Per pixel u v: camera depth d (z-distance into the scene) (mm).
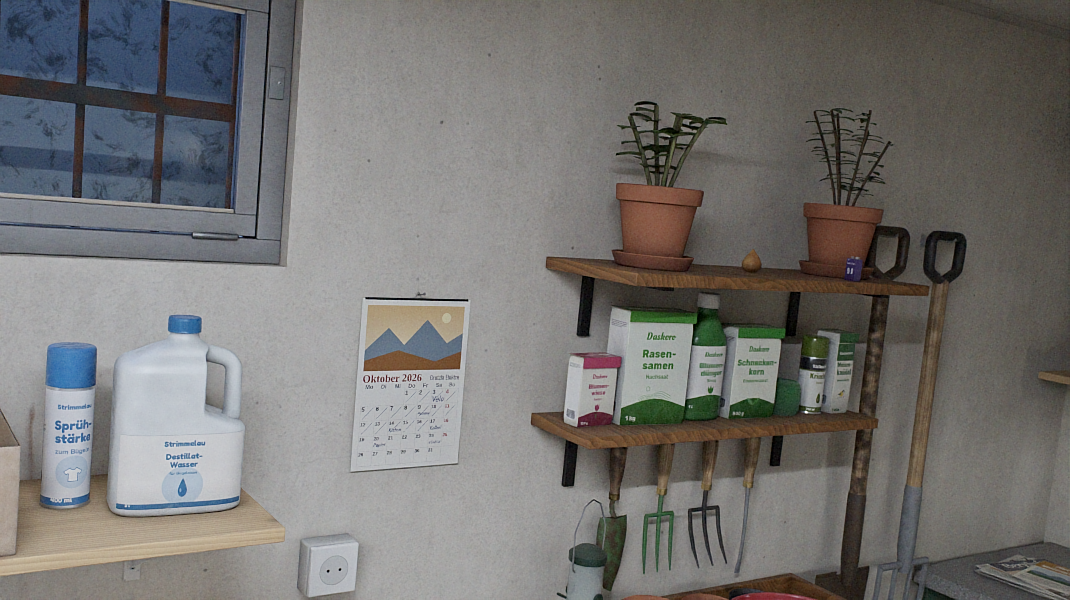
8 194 1454
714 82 2093
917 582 2663
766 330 2083
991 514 2866
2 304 1437
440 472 1866
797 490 2411
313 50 1626
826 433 2439
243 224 1635
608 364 1883
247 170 1626
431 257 1793
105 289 1507
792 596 2106
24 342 1459
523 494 1976
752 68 2144
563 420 1915
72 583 1542
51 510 1369
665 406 1958
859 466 2393
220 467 1407
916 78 2433
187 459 1383
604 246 1998
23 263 1444
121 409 1350
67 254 1501
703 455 2187
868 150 2378
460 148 1794
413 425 1815
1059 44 2723
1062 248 2871
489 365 1891
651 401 1941
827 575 2413
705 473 2187
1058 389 2962
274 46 1622
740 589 2261
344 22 1648
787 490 2391
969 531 2819
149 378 1347
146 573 1600
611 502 2060
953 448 2726
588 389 1867
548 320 1950
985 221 2661
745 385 2079
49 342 1477
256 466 1672
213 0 1562
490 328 1881
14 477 1198
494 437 1920
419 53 1727
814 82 2250
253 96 1615
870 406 2377
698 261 2139
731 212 2170
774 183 2227
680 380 1967
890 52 2370
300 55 1616
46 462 1372
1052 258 2851
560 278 1951
